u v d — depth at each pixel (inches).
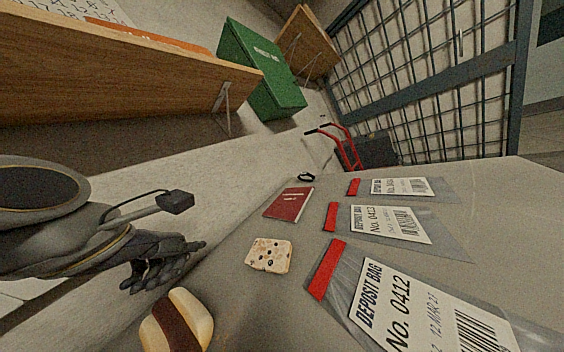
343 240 7.67
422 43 32.75
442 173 9.43
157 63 7.17
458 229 5.82
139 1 13.15
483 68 29.72
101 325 7.72
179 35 15.36
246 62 16.68
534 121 48.75
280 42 23.21
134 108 9.69
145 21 13.12
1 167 2.65
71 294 7.30
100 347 7.55
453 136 40.35
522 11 24.03
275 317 5.57
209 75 9.70
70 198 3.47
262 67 16.96
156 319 6.60
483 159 9.06
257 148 20.26
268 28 32.54
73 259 3.52
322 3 37.51
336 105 51.65
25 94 5.96
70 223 3.44
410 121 42.84
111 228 4.11
